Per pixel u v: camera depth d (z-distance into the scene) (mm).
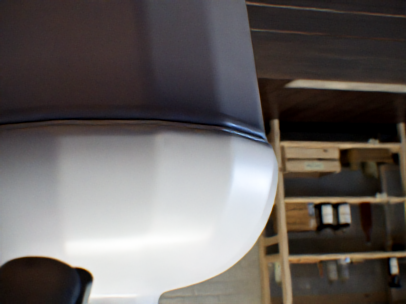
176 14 259
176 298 5171
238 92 272
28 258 130
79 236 241
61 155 235
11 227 239
